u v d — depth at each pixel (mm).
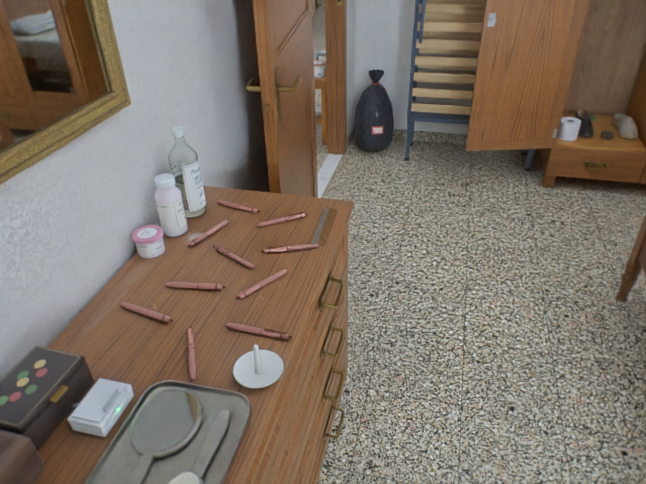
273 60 1473
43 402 789
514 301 2259
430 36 3246
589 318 2159
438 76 3106
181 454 781
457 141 3654
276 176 1638
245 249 1234
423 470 1612
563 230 2715
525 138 2890
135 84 1174
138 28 1160
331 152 3578
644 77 3027
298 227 1310
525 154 3485
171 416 824
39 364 851
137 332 1008
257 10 1368
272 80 1471
